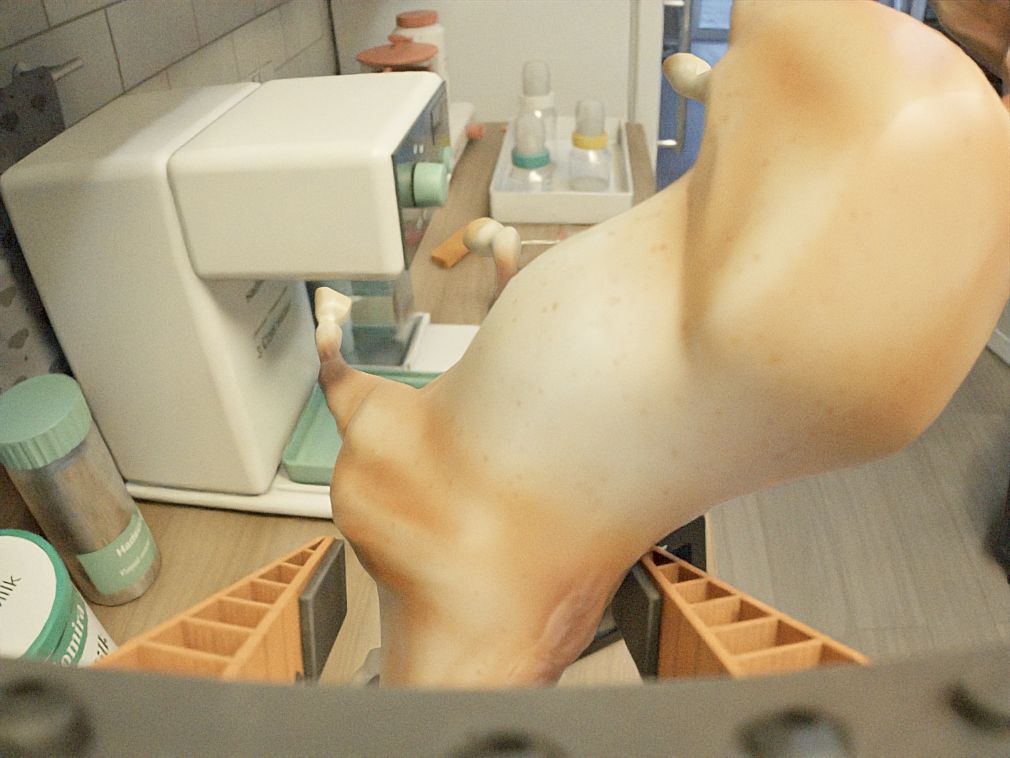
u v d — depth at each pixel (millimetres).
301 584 112
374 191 426
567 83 1416
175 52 832
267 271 468
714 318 85
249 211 441
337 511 141
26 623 351
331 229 444
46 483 463
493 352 113
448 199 1133
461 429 119
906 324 80
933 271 78
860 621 1514
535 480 108
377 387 153
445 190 476
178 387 542
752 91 94
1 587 370
